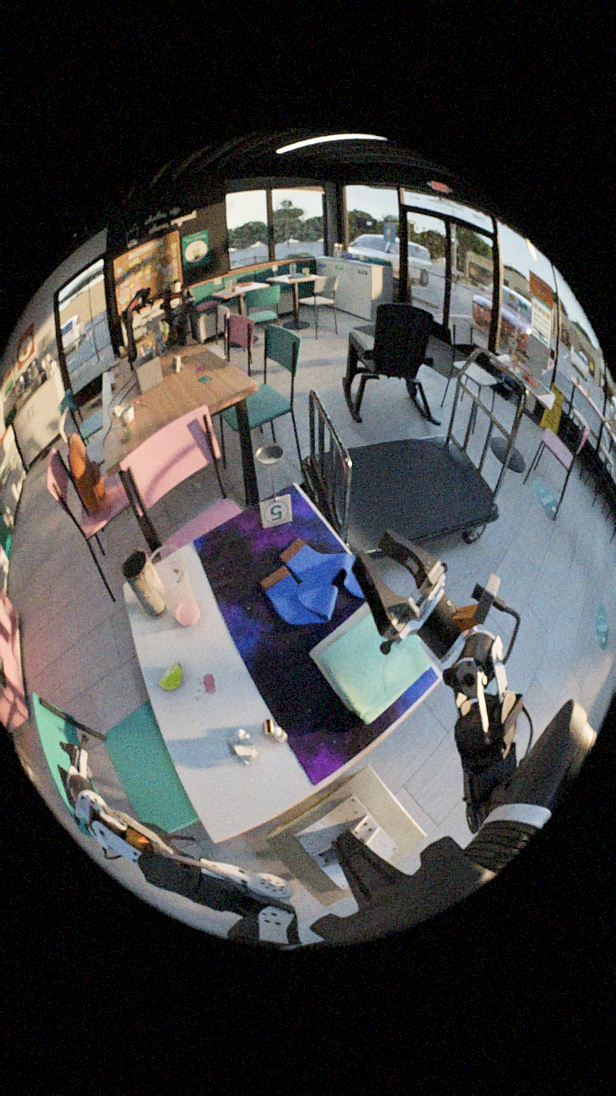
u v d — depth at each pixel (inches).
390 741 45.25
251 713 22.70
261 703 23.20
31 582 64.60
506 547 66.86
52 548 72.75
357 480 64.10
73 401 74.90
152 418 50.16
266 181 109.22
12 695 31.20
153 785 26.23
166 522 75.87
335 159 92.15
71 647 54.11
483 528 65.04
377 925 2.48
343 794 26.45
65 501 45.53
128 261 100.59
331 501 56.09
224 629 27.06
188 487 82.99
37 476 101.69
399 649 24.66
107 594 63.40
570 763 2.87
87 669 51.57
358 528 56.84
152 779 26.71
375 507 59.64
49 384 95.81
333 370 121.69
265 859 32.84
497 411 108.49
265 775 19.67
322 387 112.29
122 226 76.06
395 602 12.97
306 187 125.49
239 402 56.08
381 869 9.01
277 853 22.09
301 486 69.49
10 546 74.71
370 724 21.75
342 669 23.96
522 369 69.73
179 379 59.25
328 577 29.64
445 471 65.60
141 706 32.45
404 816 23.76
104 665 52.81
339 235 168.78
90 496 48.48
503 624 55.09
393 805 24.88
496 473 83.55
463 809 34.07
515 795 4.38
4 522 70.00
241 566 30.88
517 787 4.71
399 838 22.03
